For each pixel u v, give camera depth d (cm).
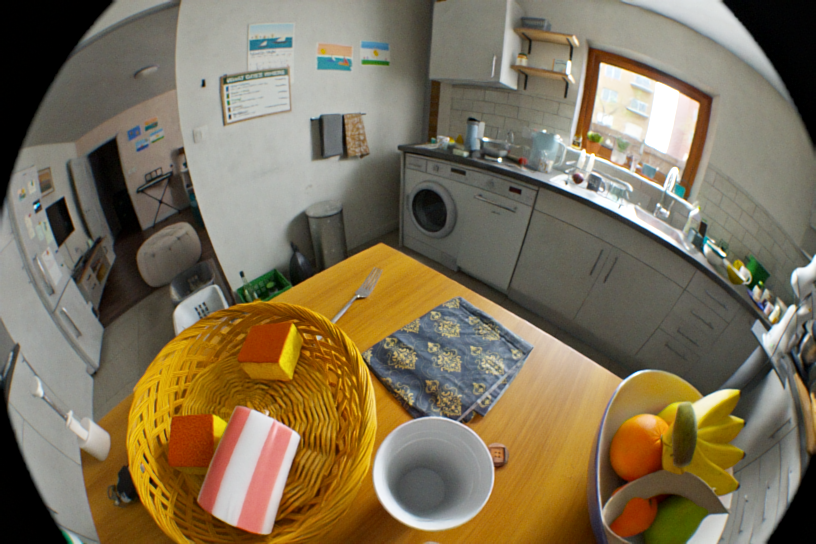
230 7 45.2
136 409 15.3
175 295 131.5
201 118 80.8
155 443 15.8
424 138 215.2
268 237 156.0
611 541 9.2
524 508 19.1
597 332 136.5
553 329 161.1
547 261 141.4
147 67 76.5
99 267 149.3
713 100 46.4
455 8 98.2
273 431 17.1
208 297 137.2
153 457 14.1
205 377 25.8
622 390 21.3
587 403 28.2
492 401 28.5
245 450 14.8
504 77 120.3
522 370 32.6
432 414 27.3
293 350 27.6
